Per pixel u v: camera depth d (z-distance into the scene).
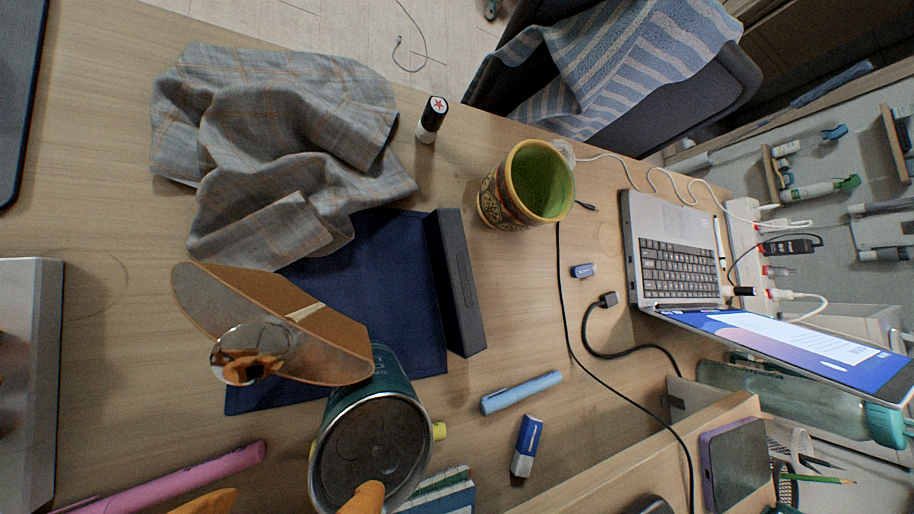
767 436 0.435
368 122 0.246
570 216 0.374
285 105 0.196
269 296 0.125
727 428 0.281
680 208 0.492
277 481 0.190
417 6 1.162
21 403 0.137
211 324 0.097
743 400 0.321
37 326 0.143
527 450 0.274
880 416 0.302
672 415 0.412
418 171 0.275
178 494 0.159
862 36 1.874
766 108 2.549
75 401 0.154
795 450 0.388
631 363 0.390
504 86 0.364
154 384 0.169
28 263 0.144
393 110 0.256
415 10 1.154
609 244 0.406
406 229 0.259
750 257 0.577
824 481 0.352
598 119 0.412
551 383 0.298
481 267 0.294
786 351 0.287
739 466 0.274
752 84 0.359
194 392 0.177
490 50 1.328
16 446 0.134
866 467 0.485
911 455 0.465
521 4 0.267
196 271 0.097
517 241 0.323
